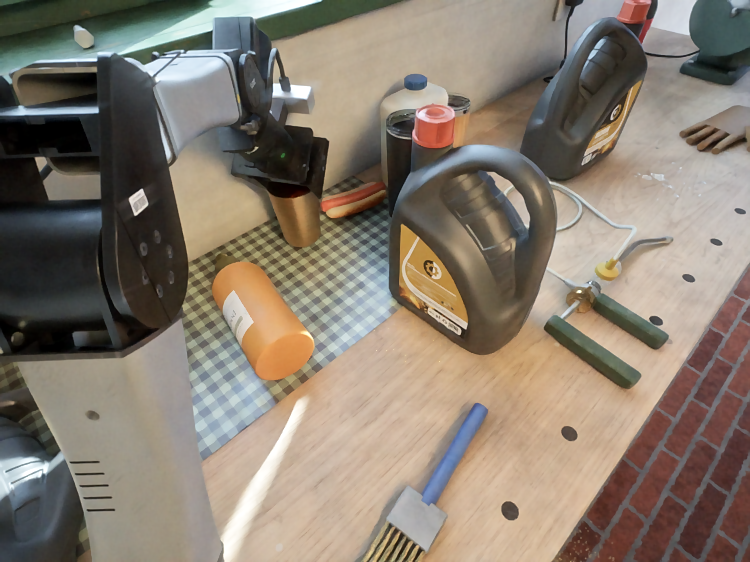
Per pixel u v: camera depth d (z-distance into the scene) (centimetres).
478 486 44.6
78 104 20.1
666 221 73.1
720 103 102.5
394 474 45.5
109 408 20.1
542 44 107.3
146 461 21.8
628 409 50.0
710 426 137.1
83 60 20.5
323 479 45.3
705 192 78.5
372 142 83.3
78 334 23.2
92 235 17.2
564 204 76.8
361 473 45.7
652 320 58.8
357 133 79.0
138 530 23.2
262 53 45.2
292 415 50.3
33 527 34.8
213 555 27.0
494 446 47.4
